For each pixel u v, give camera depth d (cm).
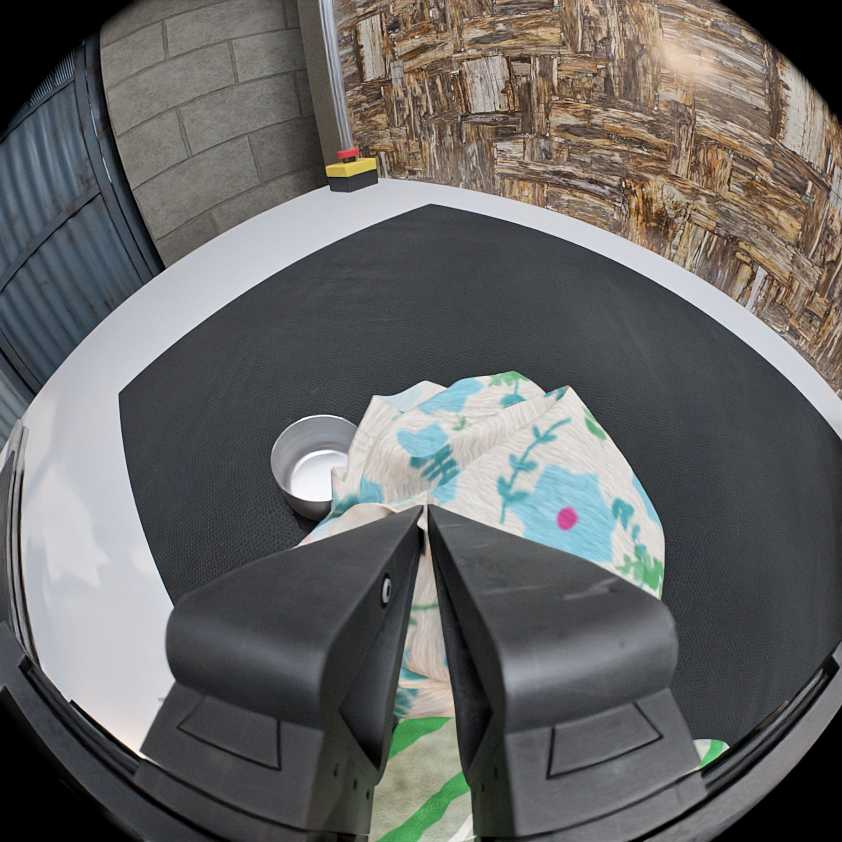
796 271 14.6
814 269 12.1
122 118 26.7
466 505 11.7
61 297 49.6
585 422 11.9
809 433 13.4
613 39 11.1
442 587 7.0
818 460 11.8
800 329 17.5
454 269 26.2
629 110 18.3
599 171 27.3
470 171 40.0
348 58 31.3
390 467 11.7
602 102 19.6
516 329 21.0
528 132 29.2
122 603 11.1
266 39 36.6
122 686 7.7
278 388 19.5
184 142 48.6
